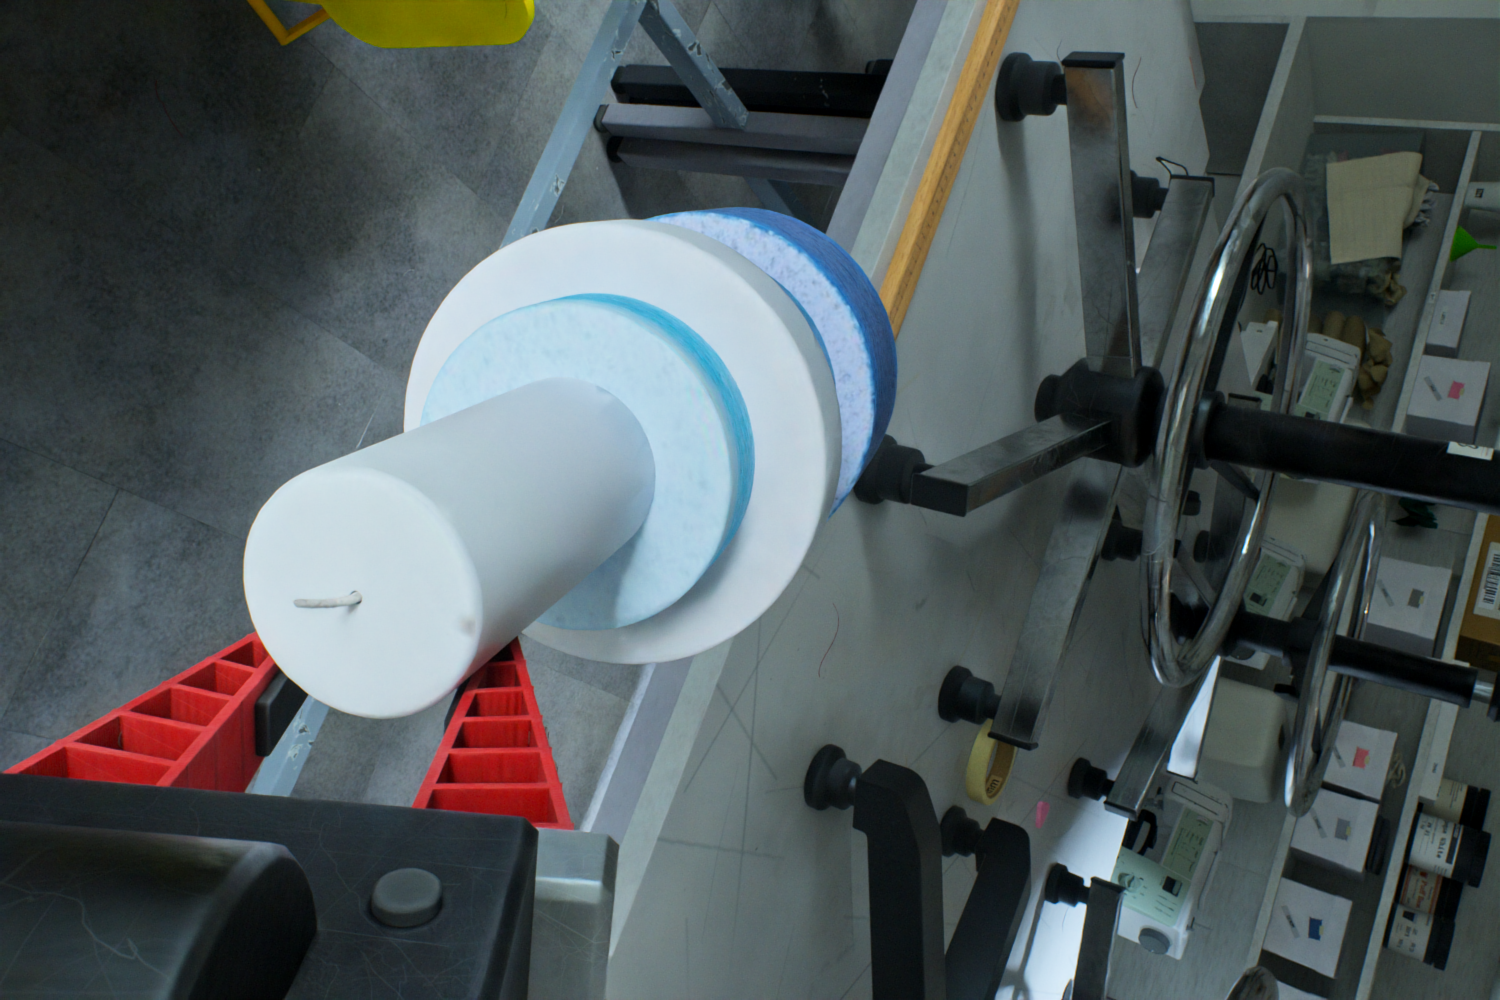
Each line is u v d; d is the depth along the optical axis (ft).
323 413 5.648
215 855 0.282
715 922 2.890
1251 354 10.059
